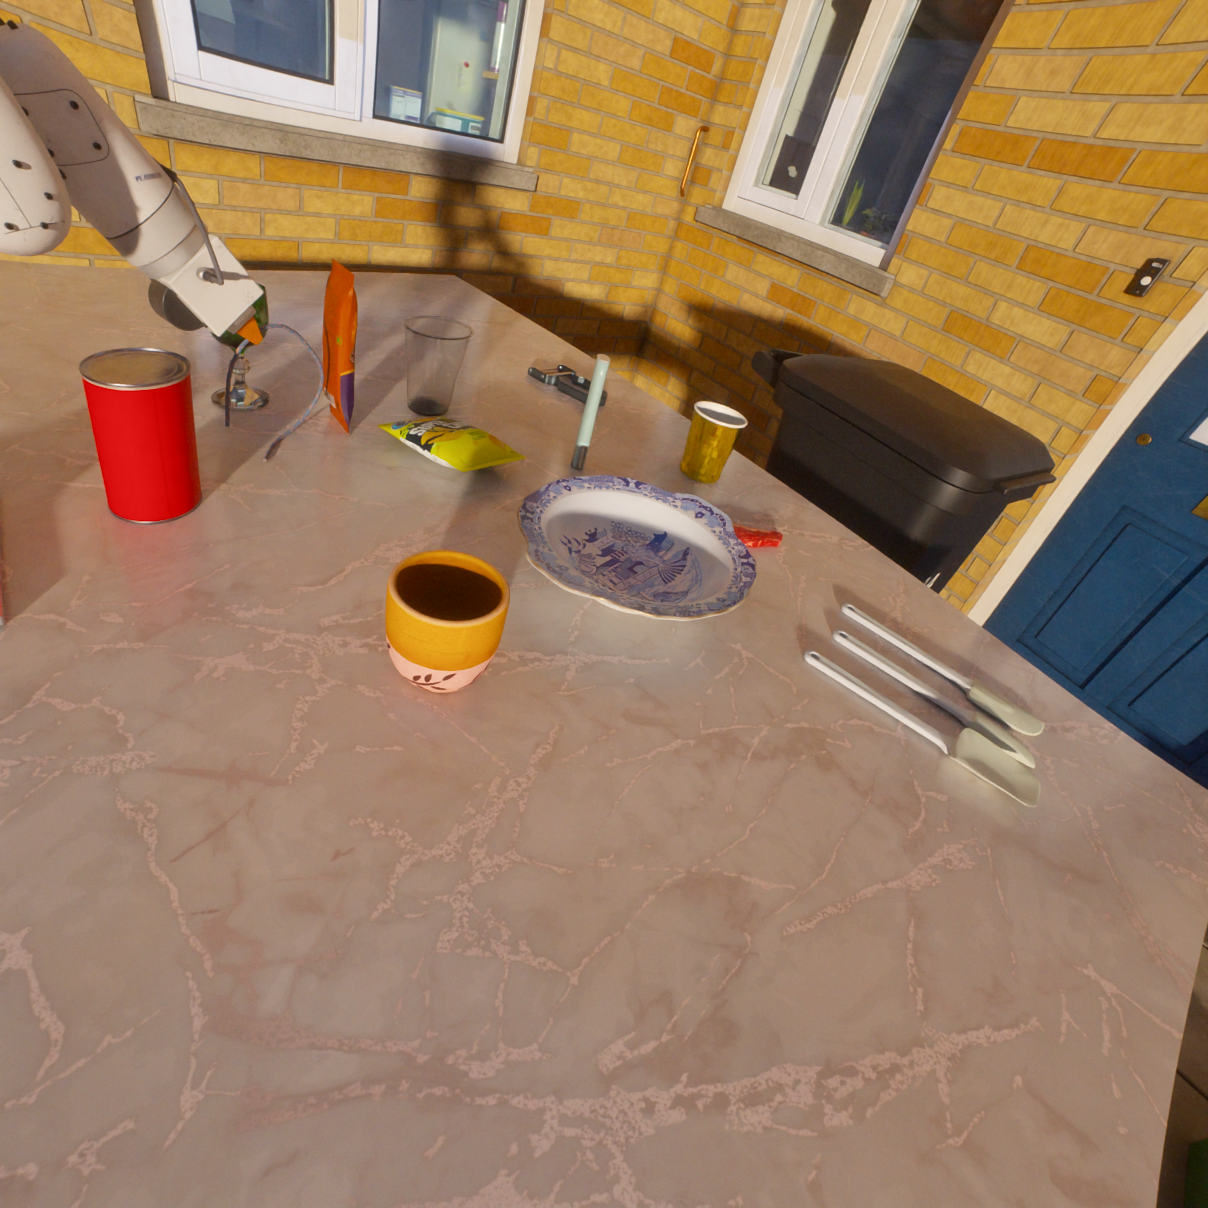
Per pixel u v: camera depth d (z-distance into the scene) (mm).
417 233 2004
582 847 430
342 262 1930
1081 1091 365
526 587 636
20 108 370
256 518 622
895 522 1107
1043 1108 352
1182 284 1377
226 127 1513
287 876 364
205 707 440
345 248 1907
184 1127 263
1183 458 1551
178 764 400
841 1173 305
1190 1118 1153
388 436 814
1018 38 1517
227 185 1618
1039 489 1704
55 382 743
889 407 1060
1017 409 1705
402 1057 305
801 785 517
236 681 465
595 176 2210
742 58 2120
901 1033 369
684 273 2572
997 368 1723
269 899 351
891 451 1052
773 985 379
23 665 424
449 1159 276
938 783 553
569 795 461
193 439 577
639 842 443
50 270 1044
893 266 1891
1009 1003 398
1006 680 712
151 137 1471
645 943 385
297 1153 265
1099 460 1681
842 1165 308
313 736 446
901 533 1104
